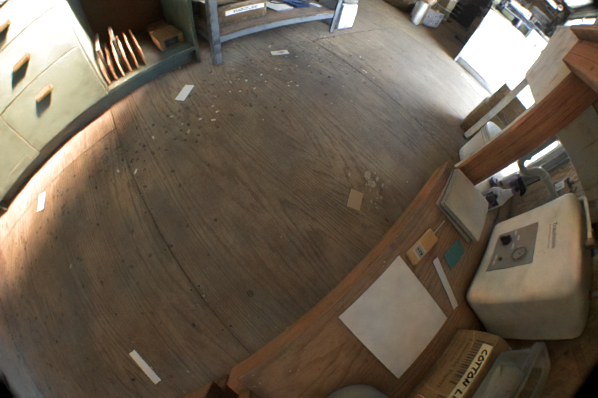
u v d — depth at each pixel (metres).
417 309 0.395
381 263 0.440
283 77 0.932
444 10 2.049
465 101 1.190
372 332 0.366
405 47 1.360
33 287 0.354
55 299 0.379
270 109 0.834
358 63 1.089
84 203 0.558
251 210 0.655
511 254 0.344
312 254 0.624
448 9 2.020
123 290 0.480
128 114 0.741
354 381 0.319
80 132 0.669
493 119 0.813
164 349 0.432
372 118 0.899
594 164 0.175
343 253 0.637
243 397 0.271
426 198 0.529
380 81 1.044
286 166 0.735
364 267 0.465
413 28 1.697
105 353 0.366
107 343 0.385
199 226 0.609
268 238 0.627
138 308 0.469
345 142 0.815
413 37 1.538
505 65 1.096
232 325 0.505
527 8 1.514
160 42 0.743
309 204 0.689
